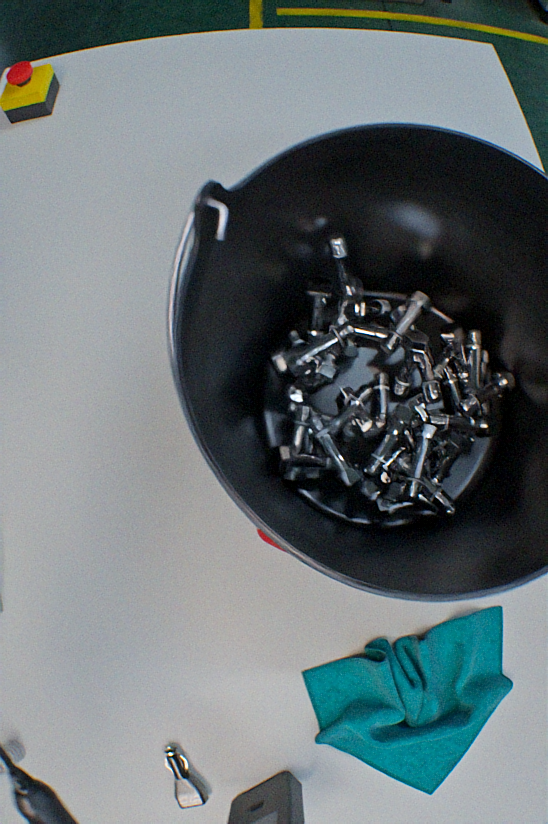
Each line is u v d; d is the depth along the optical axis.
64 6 1.752
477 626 0.477
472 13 1.669
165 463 0.534
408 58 0.653
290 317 0.545
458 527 0.450
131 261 0.586
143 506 0.526
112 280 0.581
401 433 0.475
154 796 0.454
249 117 0.629
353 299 0.489
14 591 0.508
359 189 0.417
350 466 0.475
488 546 0.368
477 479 0.513
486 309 0.501
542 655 0.475
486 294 0.487
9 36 1.725
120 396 0.551
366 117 0.625
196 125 0.629
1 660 0.491
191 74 0.653
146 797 0.454
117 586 0.508
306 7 1.671
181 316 0.331
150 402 0.549
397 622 0.492
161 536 0.519
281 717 0.474
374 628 0.492
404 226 0.462
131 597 0.506
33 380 0.558
